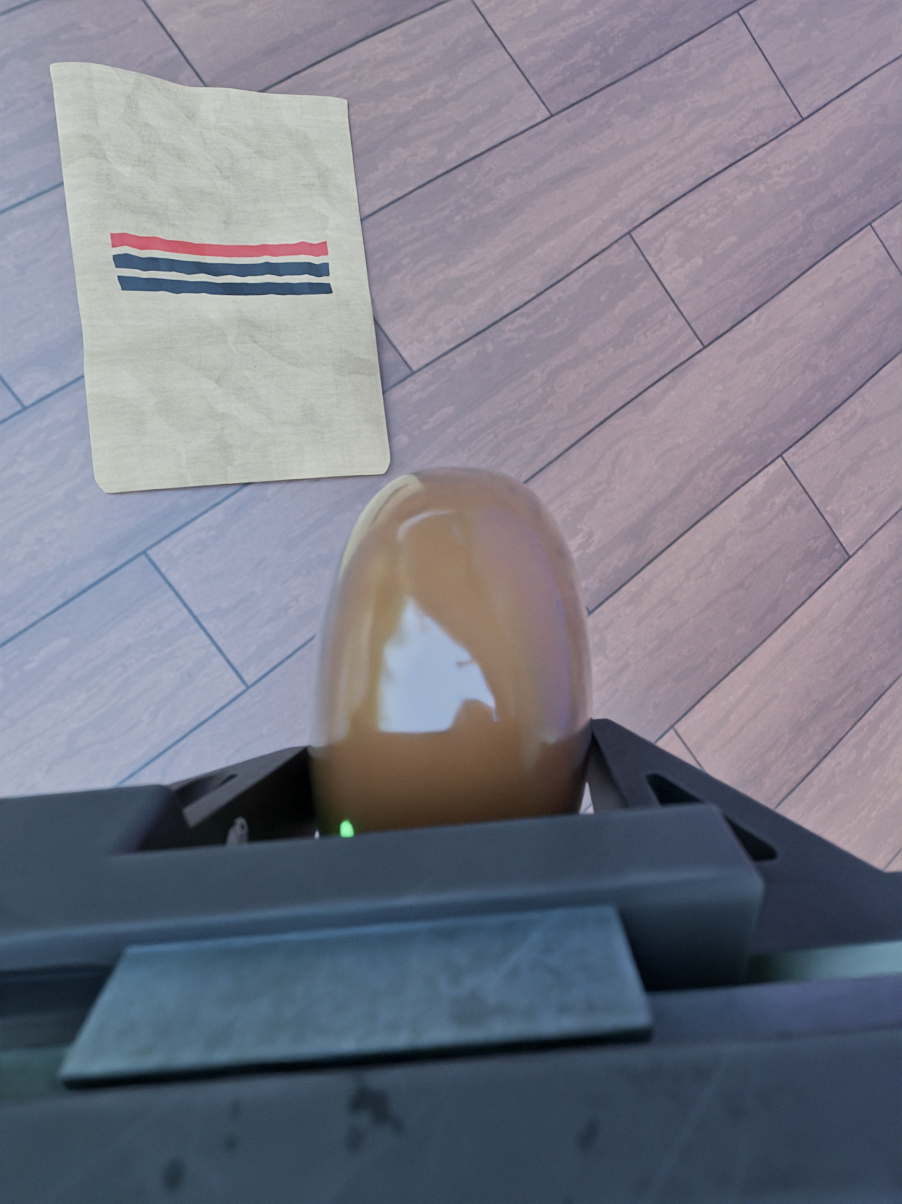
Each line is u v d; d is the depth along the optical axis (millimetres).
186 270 270
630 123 337
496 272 311
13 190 259
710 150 349
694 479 331
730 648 329
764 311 350
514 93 321
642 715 314
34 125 263
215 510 270
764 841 68
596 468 317
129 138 267
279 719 271
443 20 314
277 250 280
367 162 298
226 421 263
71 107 260
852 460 358
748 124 357
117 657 257
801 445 350
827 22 377
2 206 258
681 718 319
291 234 281
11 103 261
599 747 91
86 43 271
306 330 277
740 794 77
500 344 309
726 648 329
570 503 312
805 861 65
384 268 297
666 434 329
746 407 343
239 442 264
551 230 320
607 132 333
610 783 85
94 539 258
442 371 300
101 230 257
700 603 327
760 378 346
